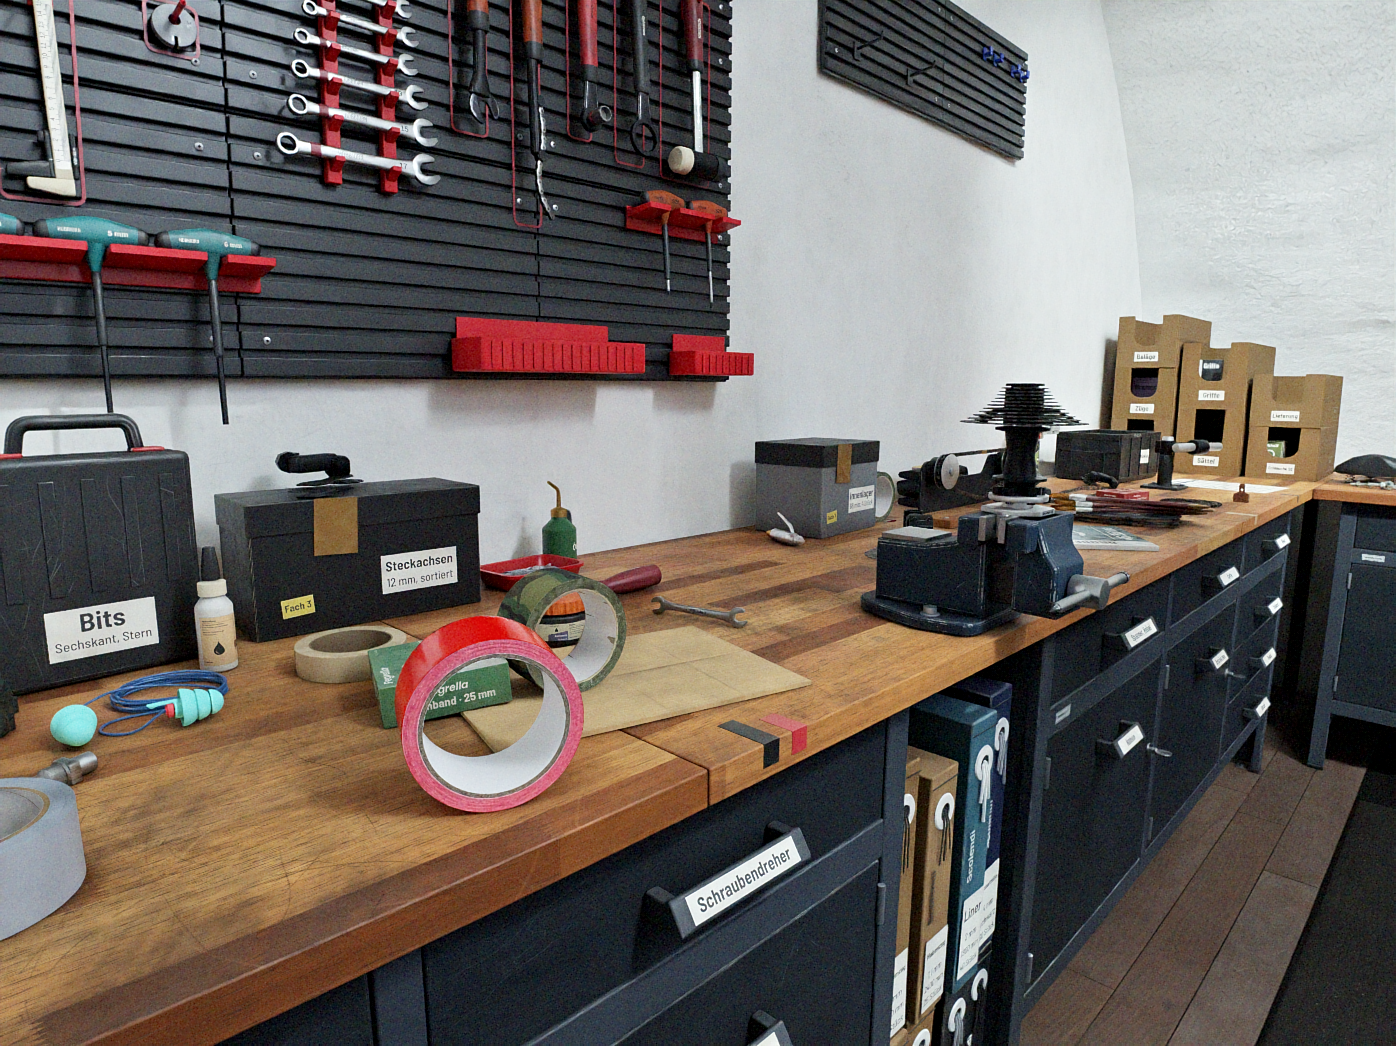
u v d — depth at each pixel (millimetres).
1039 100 2406
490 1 1135
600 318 1333
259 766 595
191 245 881
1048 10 2387
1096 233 2813
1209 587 1714
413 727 507
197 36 893
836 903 804
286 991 395
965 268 2200
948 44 1969
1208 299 3036
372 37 1032
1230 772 2416
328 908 432
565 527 1244
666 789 569
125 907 427
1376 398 2786
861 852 825
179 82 888
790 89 1634
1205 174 2821
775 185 1635
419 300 1116
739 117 1543
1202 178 2835
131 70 856
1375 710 2311
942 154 2057
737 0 1504
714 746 637
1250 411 2617
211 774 581
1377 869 1894
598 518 1414
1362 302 2704
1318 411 2488
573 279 1293
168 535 795
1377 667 2299
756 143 1583
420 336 1131
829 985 814
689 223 1406
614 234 1333
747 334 1627
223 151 928
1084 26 2574
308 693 739
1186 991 1522
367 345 1073
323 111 978
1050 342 2632
